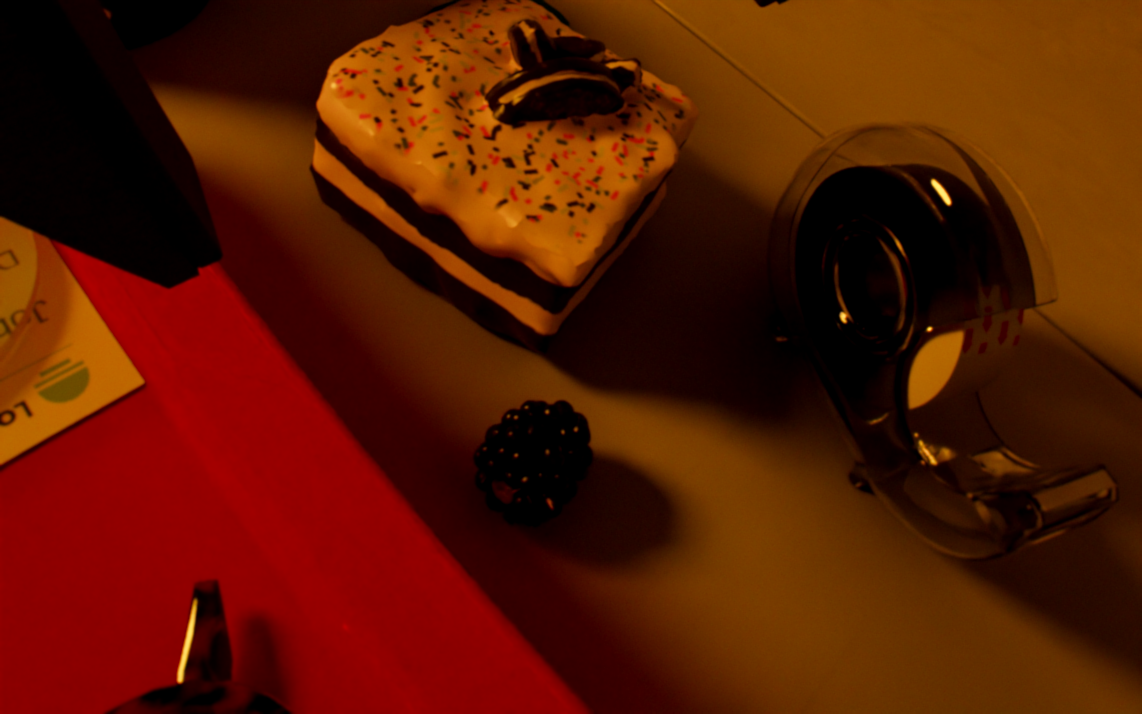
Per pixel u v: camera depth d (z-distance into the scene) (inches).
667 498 7.45
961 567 7.62
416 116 8.03
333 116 7.92
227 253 8.13
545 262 7.32
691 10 14.15
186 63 9.93
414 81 8.35
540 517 6.55
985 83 15.07
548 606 6.45
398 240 8.29
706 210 10.48
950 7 17.14
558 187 7.81
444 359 7.91
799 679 6.48
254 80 10.03
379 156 7.72
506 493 6.63
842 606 7.05
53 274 7.07
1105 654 7.36
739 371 8.75
